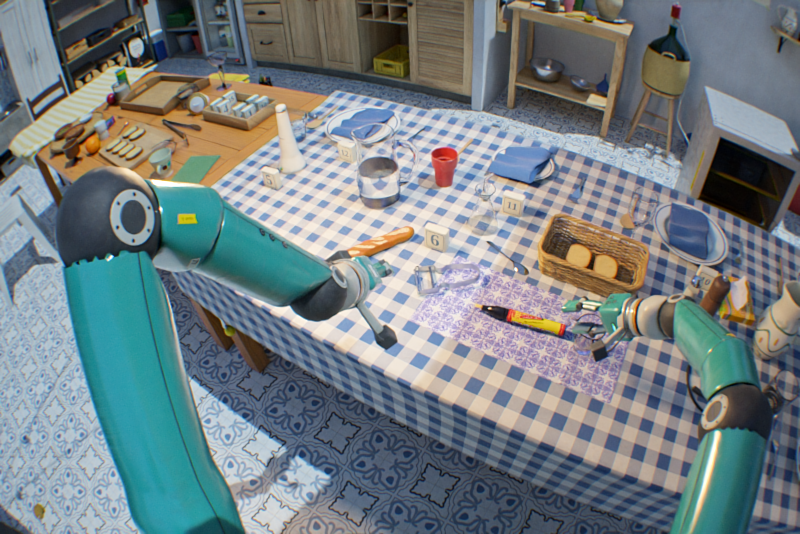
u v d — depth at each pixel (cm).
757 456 31.0
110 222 25.7
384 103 166.0
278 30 352.5
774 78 216.9
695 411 80.1
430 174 136.3
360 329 98.5
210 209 35.4
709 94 164.1
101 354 25.6
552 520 132.6
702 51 241.7
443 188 131.5
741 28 210.9
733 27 214.5
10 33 258.6
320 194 131.6
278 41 361.5
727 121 147.0
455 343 96.1
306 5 320.8
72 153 155.0
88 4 348.4
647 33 258.3
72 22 326.4
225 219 37.3
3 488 121.7
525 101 325.2
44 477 132.1
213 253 36.8
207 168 145.1
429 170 137.7
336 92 174.6
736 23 211.0
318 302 51.4
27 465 134.0
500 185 131.9
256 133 159.6
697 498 31.7
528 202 126.5
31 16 273.0
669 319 61.9
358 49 328.6
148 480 26.5
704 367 44.5
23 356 176.2
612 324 73.0
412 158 142.3
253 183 137.3
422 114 159.3
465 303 103.2
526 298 103.5
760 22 198.1
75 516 123.2
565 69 314.6
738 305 95.8
